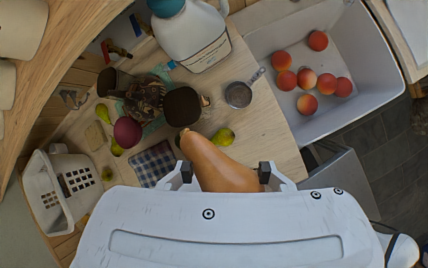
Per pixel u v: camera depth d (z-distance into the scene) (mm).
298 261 67
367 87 605
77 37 132
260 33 555
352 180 546
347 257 59
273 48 734
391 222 1077
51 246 619
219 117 515
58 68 151
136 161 596
